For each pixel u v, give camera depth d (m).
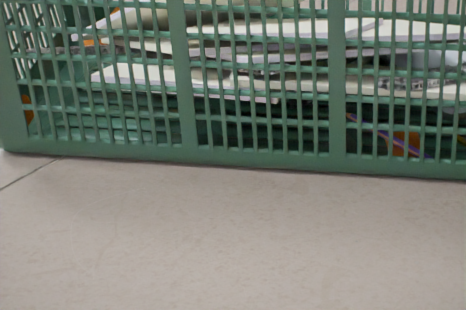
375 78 0.912
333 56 0.906
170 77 0.975
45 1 0.920
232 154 0.985
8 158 1.030
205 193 0.968
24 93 1.107
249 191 0.968
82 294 0.850
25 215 0.947
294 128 1.062
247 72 0.956
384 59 1.144
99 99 1.114
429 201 0.946
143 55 0.936
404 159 0.957
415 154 0.999
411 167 0.961
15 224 0.935
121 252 0.896
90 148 1.008
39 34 1.154
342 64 0.909
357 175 0.986
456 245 0.889
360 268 0.867
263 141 1.034
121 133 1.055
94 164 1.016
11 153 1.038
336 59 0.907
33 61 1.208
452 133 0.933
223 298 0.840
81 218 0.940
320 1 1.326
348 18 1.131
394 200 0.949
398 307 0.824
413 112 1.071
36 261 0.889
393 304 0.827
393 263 0.871
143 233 0.918
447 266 0.866
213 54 0.967
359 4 0.873
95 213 0.946
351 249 0.889
